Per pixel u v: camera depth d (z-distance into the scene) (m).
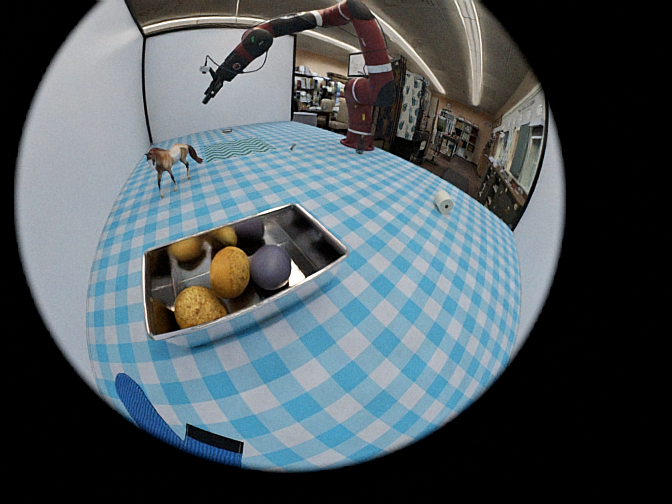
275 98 1.355
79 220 0.165
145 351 0.100
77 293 0.086
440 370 0.073
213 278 0.168
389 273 0.241
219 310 0.167
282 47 1.092
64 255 0.087
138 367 0.072
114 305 0.134
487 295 0.136
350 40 3.011
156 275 0.162
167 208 0.364
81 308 0.077
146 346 0.107
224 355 0.134
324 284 0.211
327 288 0.226
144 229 0.294
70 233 0.123
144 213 0.339
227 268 0.178
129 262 0.215
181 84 0.879
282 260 0.206
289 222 0.282
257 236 0.257
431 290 0.197
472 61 1.064
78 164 0.174
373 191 0.470
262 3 1.489
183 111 1.002
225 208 0.378
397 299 0.198
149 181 0.484
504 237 0.251
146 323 0.089
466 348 0.077
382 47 0.384
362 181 0.520
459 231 0.312
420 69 3.437
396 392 0.074
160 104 0.866
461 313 0.138
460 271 0.212
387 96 0.532
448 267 0.228
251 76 1.134
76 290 0.087
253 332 0.167
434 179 0.598
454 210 0.397
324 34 2.900
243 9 1.629
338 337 0.162
